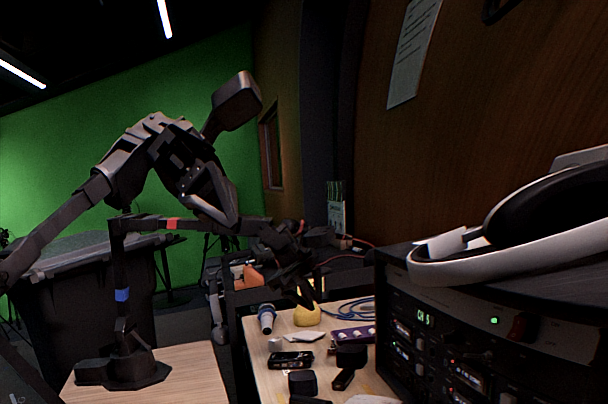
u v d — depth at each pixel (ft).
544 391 1.656
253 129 17.823
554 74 3.464
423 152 4.715
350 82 6.450
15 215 21.829
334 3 9.189
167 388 3.830
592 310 1.431
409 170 5.004
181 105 18.172
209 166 1.683
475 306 1.915
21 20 11.905
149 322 8.334
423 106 4.733
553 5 3.598
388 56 5.515
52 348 8.010
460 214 4.161
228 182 1.742
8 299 22.714
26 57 14.390
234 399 9.031
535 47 3.631
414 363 2.546
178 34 15.919
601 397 1.448
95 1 10.262
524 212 2.010
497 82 3.860
